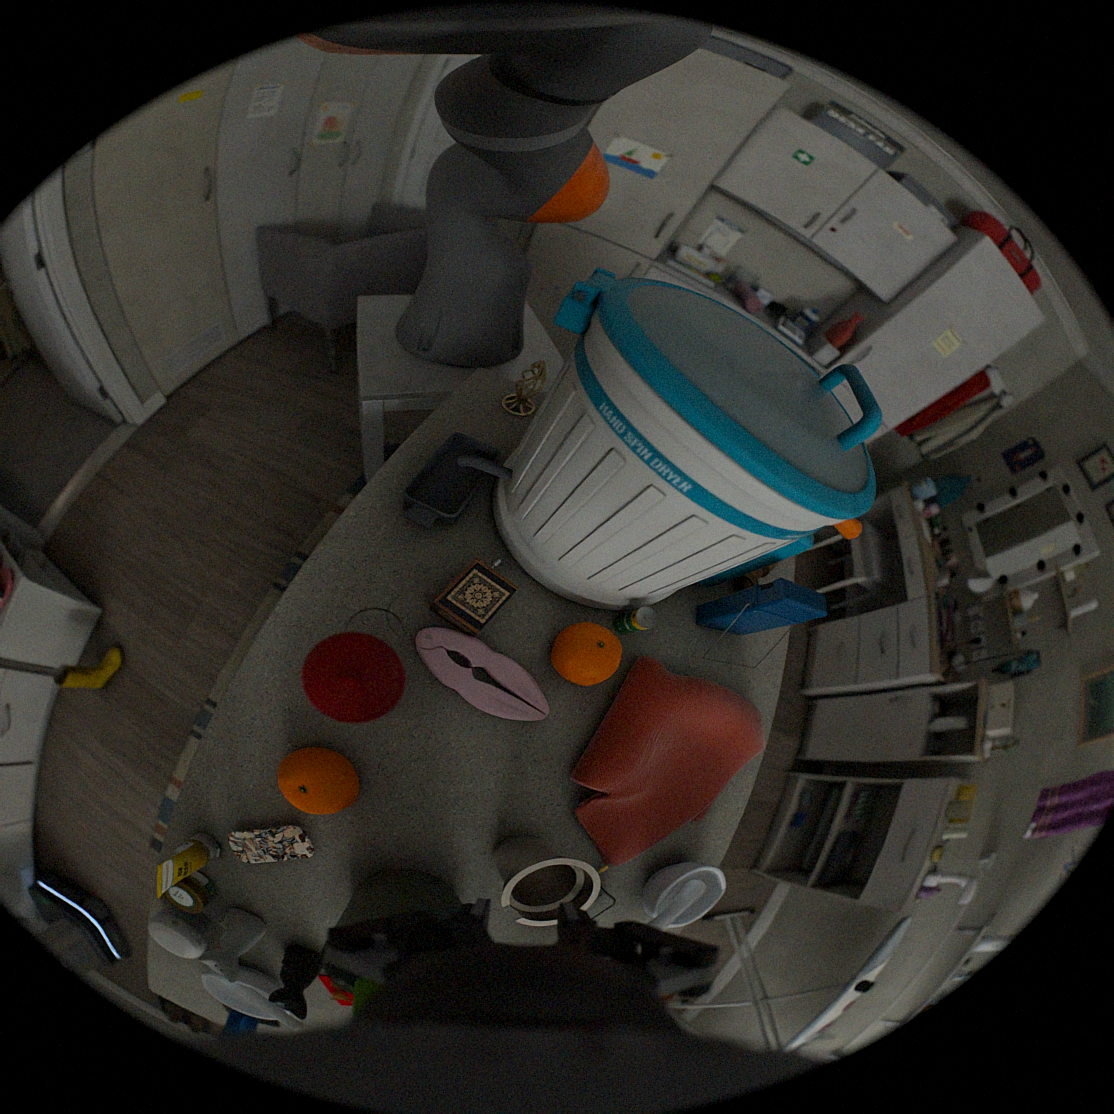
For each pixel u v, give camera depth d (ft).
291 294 3.815
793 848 3.848
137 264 1.785
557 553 1.148
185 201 1.511
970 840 1.454
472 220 1.150
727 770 1.206
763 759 4.609
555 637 1.289
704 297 0.824
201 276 2.910
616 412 0.671
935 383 3.023
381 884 0.720
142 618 3.060
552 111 0.349
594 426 0.748
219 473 3.942
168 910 0.420
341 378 4.984
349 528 1.223
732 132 1.337
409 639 1.151
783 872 3.558
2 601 1.313
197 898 0.487
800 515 0.613
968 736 2.606
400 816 0.929
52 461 2.971
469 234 1.219
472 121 0.407
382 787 0.952
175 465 3.766
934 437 4.591
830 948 1.826
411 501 1.242
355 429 4.726
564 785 1.101
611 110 1.517
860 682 4.161
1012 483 3.048
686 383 0.546
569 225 3.535
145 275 2.045
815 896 2.997
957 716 2.691
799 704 5.172
